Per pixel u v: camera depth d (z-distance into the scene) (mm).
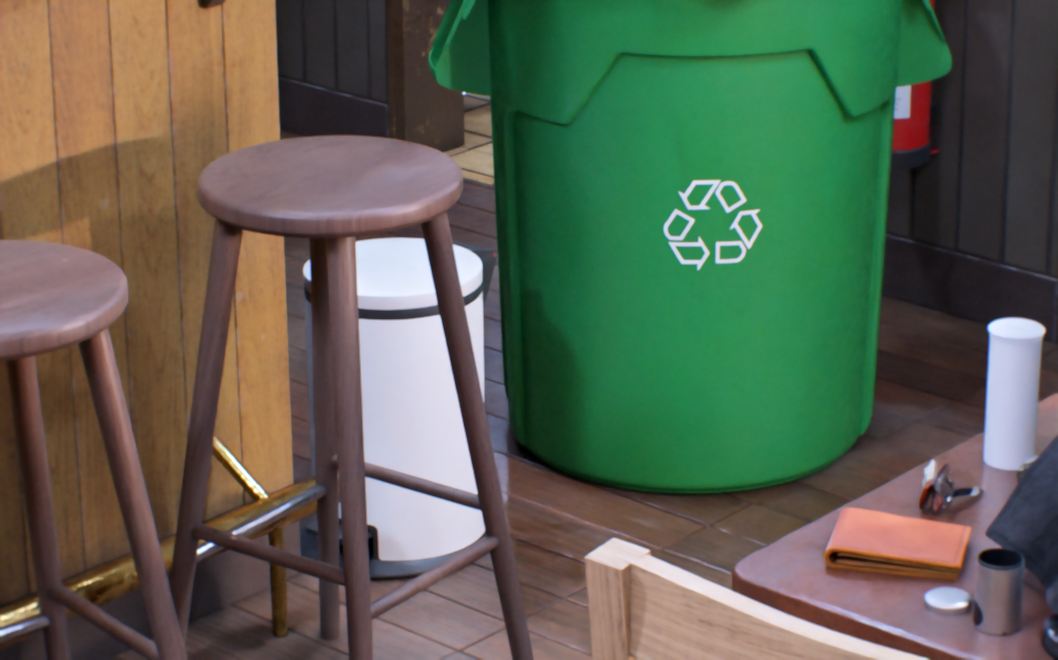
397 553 4310
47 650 3653
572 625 4156
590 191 4417
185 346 4046
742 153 4350
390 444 4250
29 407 3461
